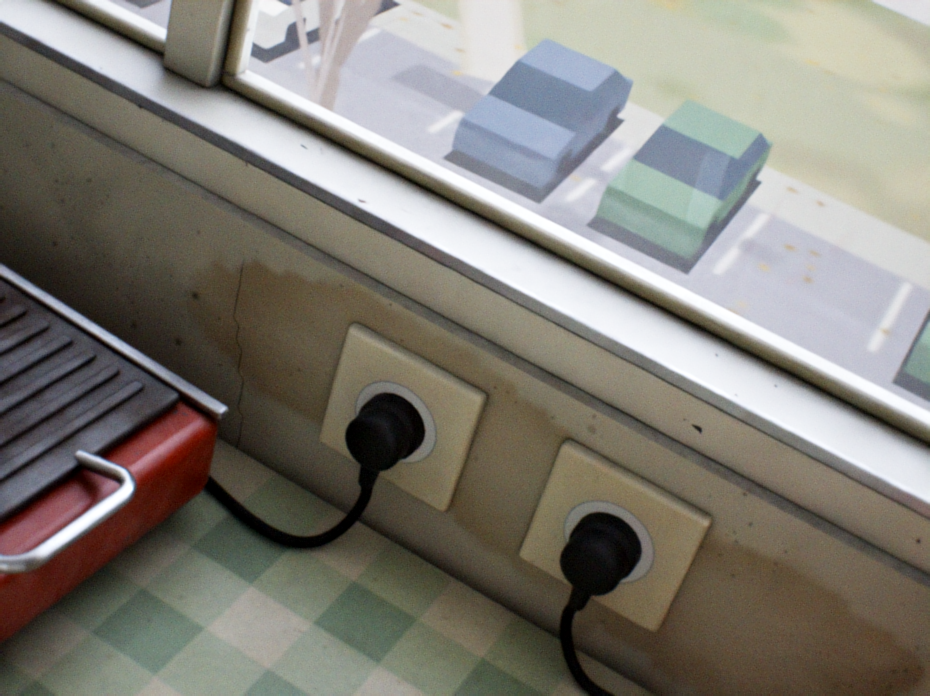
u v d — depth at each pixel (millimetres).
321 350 788
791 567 697
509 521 772
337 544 790
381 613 756
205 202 786
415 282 749
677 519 707
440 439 760
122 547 710
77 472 683
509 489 763
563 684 746
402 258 747
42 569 648
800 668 718
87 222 837
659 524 713
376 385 766
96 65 818
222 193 788
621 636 766
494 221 780
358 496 819
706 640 740
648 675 768
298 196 763
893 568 671
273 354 807
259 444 841
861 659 698
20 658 674
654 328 736
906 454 698
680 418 704
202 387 845
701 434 701
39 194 847
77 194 832
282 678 704
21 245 873
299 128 816
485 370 739
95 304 861
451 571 807
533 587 782
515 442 748
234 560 761
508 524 773
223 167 781
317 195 757
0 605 630
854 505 676
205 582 743
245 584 749
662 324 741
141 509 708
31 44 814
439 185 788
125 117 801
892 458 692
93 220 834
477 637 759
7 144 844
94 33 850
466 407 743
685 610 739
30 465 668
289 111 817
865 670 700
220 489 794
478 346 736
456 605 774
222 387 837
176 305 828
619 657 773
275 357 807
